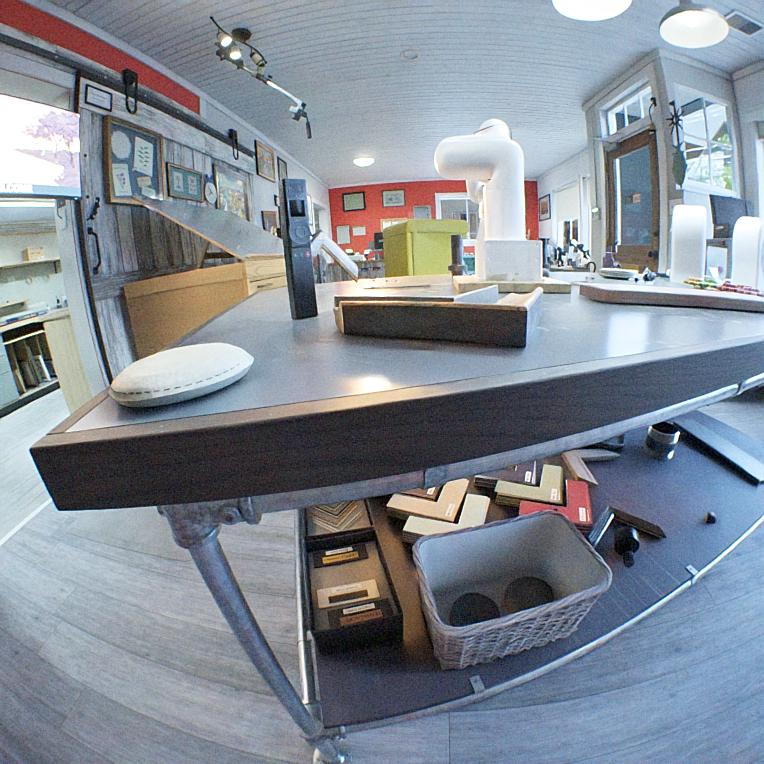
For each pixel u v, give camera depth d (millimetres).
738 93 1392
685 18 609
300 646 574
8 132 760
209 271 1639
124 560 1026
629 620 516
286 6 1456
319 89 2744
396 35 1910
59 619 724
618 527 753
